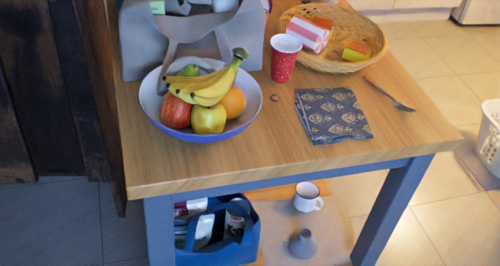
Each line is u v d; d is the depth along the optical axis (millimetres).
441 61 3048
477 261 1905
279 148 1003
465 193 2189
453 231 2013
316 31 1217
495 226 2054
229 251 1433
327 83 1199
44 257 1725
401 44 3154
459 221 2058
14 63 1307
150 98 1004
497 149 2214
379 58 1199
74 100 1410
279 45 1159
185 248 1274
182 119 948
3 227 1796
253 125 1050
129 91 1094
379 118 1114
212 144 991
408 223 2022
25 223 1823
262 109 1095
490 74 3002
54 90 1389
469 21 3382
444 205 2120
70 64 1318
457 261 1898
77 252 1758
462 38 3320
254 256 1488
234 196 1504
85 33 1331
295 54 1113
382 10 3276
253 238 1420
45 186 1969
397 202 1276
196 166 940
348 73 1224
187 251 1278
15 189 1939
